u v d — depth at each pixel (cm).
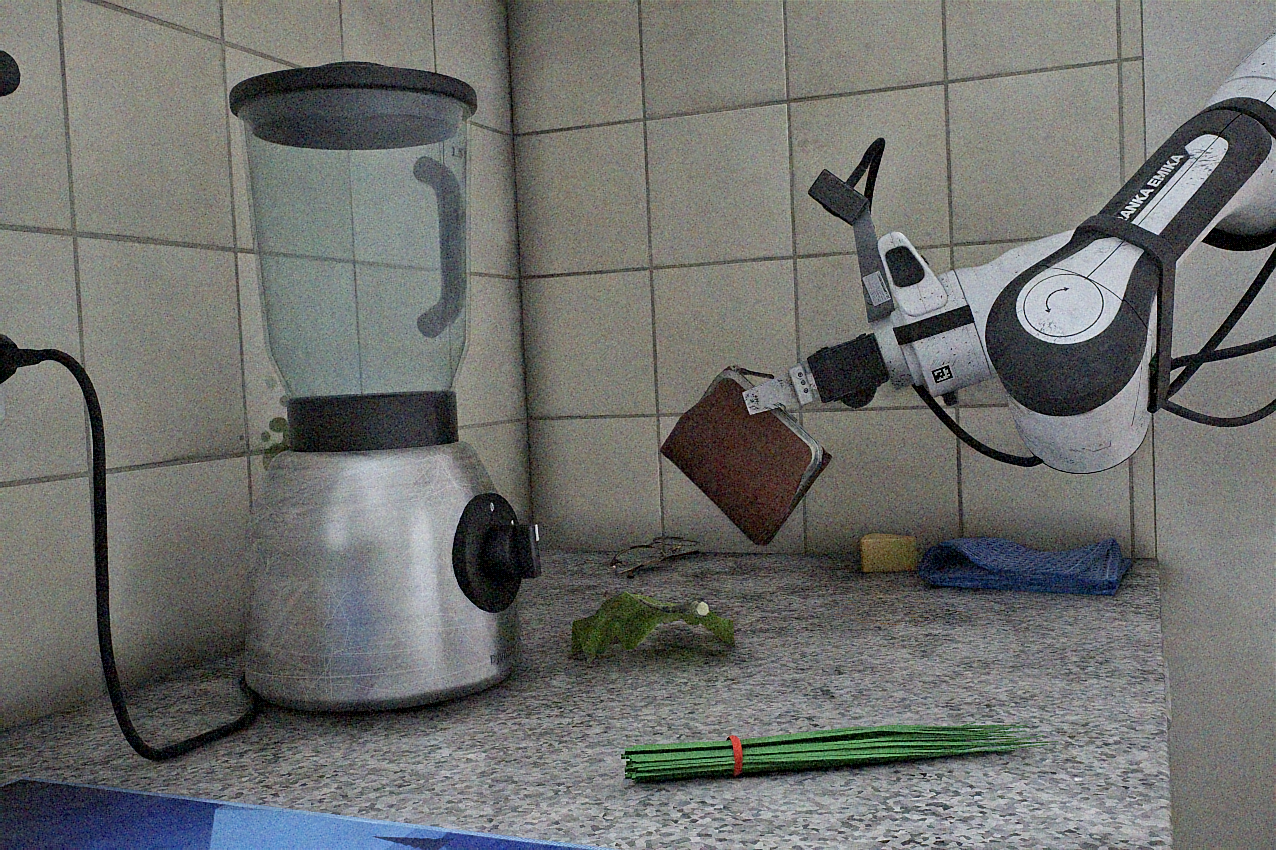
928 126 117.5
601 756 62.5
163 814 56.7
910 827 51.3
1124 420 85.5
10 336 74.0
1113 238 83.0
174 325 86.5
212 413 89.8
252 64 94.7
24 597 74.4
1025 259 92.7
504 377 130.6
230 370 91.6
